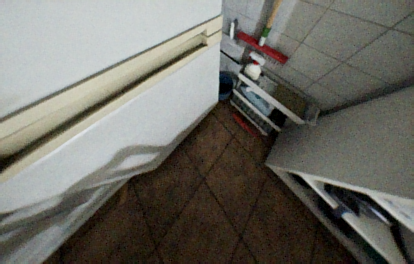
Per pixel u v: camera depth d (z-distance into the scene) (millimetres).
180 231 622
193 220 648
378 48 327
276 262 574
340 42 380
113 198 686
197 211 670
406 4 260
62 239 529
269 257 583
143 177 751
